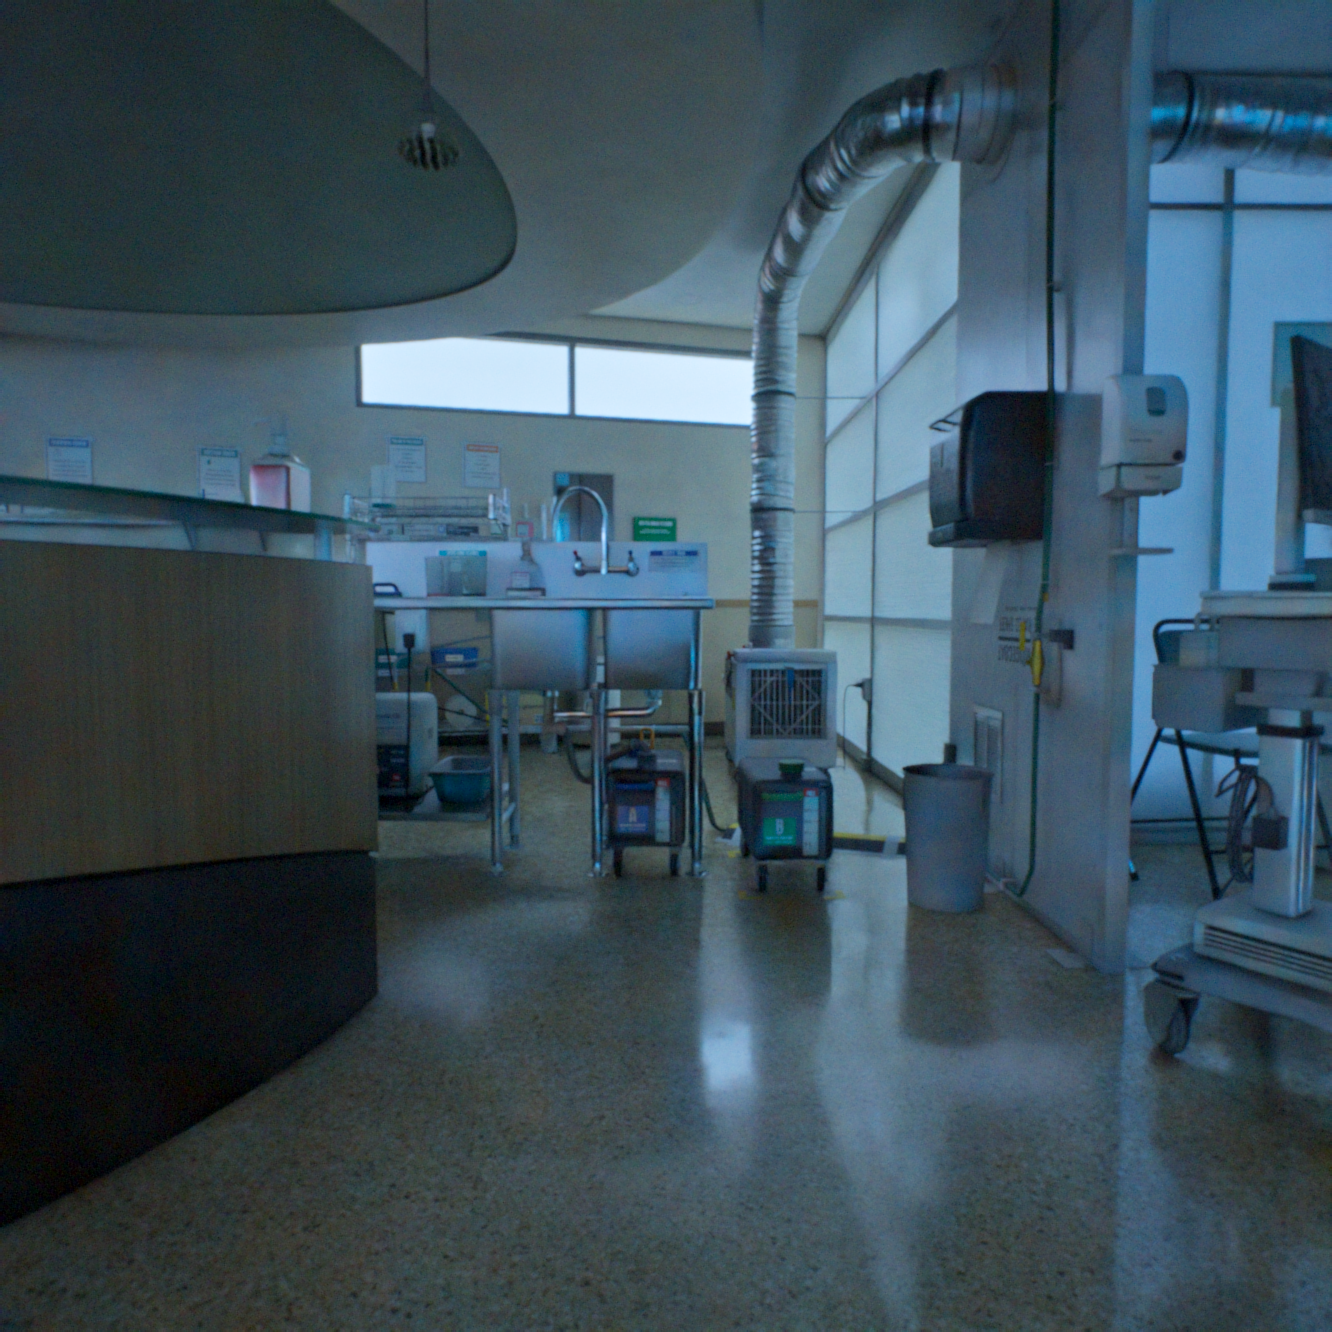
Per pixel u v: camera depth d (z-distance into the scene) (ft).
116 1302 3.795
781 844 9.169
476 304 14.382
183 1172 4.669
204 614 5.040
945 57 10.293
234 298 14.237
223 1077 5.256
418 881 9.640
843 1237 4.191
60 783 4.380
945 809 8.573
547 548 11.297
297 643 5.725
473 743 19.204
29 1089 4.324
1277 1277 3.942
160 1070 4.889
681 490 20.123
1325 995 5.260
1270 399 10.856
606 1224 4.278
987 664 9.809
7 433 16.627
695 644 9.666
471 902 8.954
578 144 9.416
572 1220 4.306
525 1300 3.808
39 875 4.313
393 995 6.804
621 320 19.541
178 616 4.893
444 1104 5.311
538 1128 5.067
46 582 4.299
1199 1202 4.440
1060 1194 4.500
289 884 5.721
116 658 4.595
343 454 18.196
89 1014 4.549
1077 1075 5.646
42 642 4.293
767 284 15.192
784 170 12.953
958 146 9.344
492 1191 4.519
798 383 20.716
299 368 17.885
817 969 7.300
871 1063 5.793
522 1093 5.432
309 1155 4.815
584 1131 5.038
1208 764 11.146
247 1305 3.779
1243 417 10.901
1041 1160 4.777
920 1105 5.304
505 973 7.215
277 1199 4.457
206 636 5.056
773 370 16.121
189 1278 3.931
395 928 8.226
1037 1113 5.221
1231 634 5.407
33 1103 4.340
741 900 9.022
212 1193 4.502
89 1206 4.403
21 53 7.947
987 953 7.642
